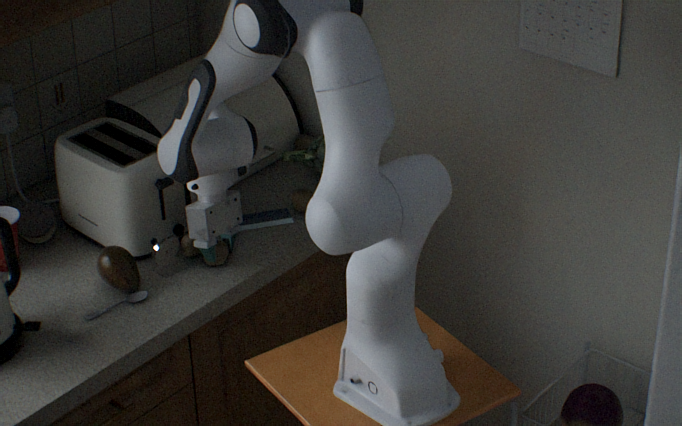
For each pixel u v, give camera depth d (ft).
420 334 7.030
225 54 7.010
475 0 8.102
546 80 8.012
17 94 8.699
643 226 8.000
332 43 6.348
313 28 6.407
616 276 8.302
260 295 8.475
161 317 7.736
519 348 9.129
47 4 7.359
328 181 6.475
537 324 8.922
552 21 7.767
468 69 8.374
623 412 8.471
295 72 9.416
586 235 8.321
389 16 8.614
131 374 7.747
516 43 8.040
